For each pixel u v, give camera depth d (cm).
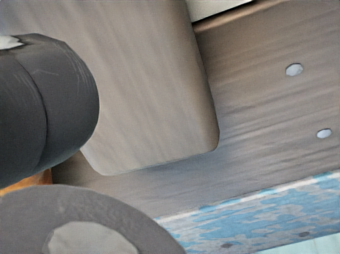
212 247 33.4
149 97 15.9
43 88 5.7
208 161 25.5
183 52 14.7
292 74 20.8
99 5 13.0
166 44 14.3
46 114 5.7
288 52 20.0
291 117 23.2
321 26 19.0
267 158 25.7
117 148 17.9
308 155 25.7
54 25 13.4
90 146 17.7
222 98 21.8
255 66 20.4
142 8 13.2
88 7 13.1
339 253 32.9
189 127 17.3
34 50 6.0
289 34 19.2
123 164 18.7
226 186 27.5
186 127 17.3
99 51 14.3
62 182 26.0
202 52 19.6
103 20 13.4
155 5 13.2
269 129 23.8
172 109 16.5
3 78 5.3
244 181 27.2
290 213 30.5
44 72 5.8
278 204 29.5
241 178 27.0
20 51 5.8
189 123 17.1
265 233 32.4
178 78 15.4
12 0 12.7
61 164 24.7
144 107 16.3
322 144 25.1
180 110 16.5
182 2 14.5
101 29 13.7
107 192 27.1
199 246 33.1
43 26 13.4
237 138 24.1
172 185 27.0
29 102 5.4
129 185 26.7
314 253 33.5
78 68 6.3
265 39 19.3
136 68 14.9
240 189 27.9
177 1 13.6
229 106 22.3
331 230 32.8
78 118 6.1
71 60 6.3
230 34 19.0
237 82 21.1
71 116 6.0
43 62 5.9
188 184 27.0
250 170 26.4
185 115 16.8
